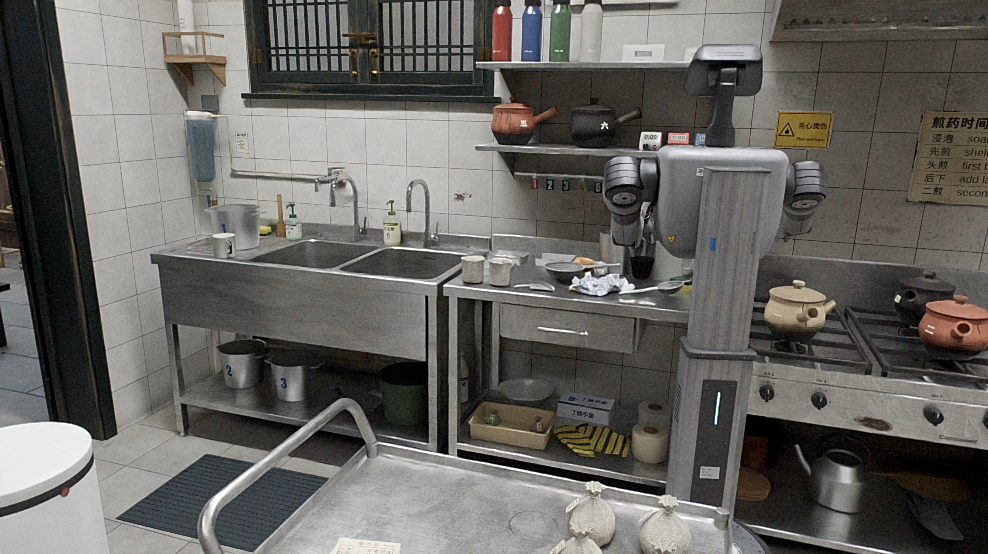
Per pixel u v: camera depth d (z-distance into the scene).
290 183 3.109
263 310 2.606
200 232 3.343
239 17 2.980
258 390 2.970
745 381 1.555
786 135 2.381
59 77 2.531
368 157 2.945
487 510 1.127
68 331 2.794
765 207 1.476
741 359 1.536
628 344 2.161
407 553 1.016
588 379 2.868
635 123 2.544
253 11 2.961
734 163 1.539
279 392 2.869
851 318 2.299
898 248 2.361
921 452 2.504
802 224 1.842
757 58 1.540
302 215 3.131
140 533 2.295
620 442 2.476
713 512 1.105
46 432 1.568
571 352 2.862
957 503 2.232
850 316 2.316
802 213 1.703
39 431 1.572
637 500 1.144
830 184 2.380
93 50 2.673
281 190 3.135
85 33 2.632
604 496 1.163
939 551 1.988
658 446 2.355
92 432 2.902
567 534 1.068
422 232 2.931
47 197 2.643
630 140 2.566
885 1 2.160
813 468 2.239
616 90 2.537
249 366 2.961
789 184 1.607
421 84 2.836
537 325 2.248
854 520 2.131
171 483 2.584
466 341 3.015
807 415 1.927
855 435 2.567
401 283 2.369
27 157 2.624
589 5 2.304
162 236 3.110
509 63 2.375
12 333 4.195
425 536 1.057
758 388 1.953
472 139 2.770
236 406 2.812
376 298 2.425
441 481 1.211
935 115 2.222
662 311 2.094
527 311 2.247
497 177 2.776
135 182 2.933
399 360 3.156
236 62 3.042
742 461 2.434
